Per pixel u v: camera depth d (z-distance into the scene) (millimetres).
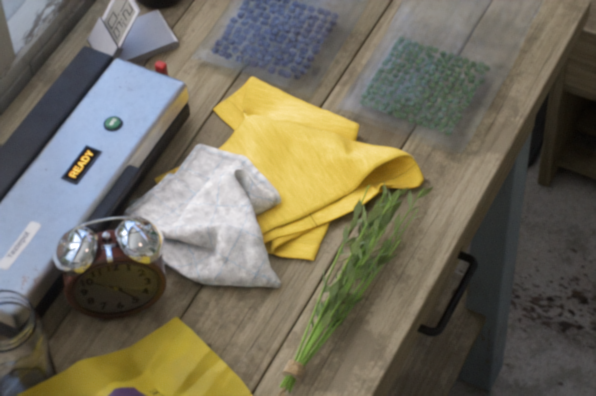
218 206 1785
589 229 2905
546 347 2744
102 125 1835
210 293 1764
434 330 1842
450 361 2473
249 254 1747
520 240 2895
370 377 1687
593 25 2609
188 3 2063
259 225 1805
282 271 1780
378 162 1826
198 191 1843
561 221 2920
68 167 1794
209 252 1778
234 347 1717
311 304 1750
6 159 1809
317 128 1876
